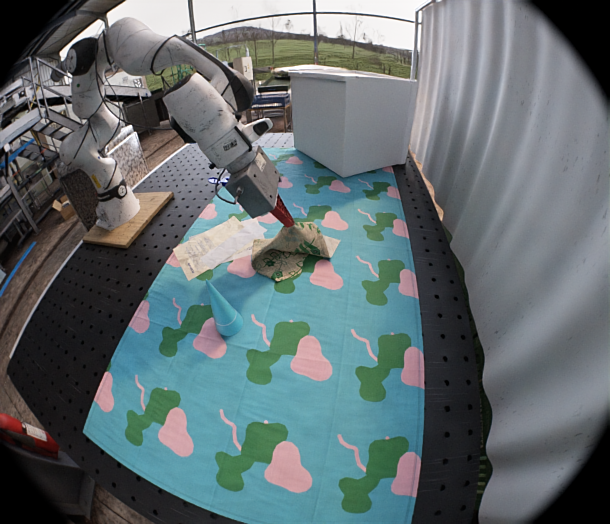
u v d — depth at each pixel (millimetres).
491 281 396
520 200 308
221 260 598
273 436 328
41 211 3056
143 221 722
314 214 715
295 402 369
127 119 4972
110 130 548
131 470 253
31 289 1619
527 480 129
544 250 245
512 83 249
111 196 649
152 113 4873
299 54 42143
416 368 393
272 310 498
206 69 364
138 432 309
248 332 464
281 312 494
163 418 336
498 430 256
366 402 361
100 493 577
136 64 297
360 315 481
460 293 499
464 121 510
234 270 576
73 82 317
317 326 469
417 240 627
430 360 401
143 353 424
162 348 435
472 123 453
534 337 241
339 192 797
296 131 988
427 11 536
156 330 464
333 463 293
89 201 1728
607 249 112
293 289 532
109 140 557
